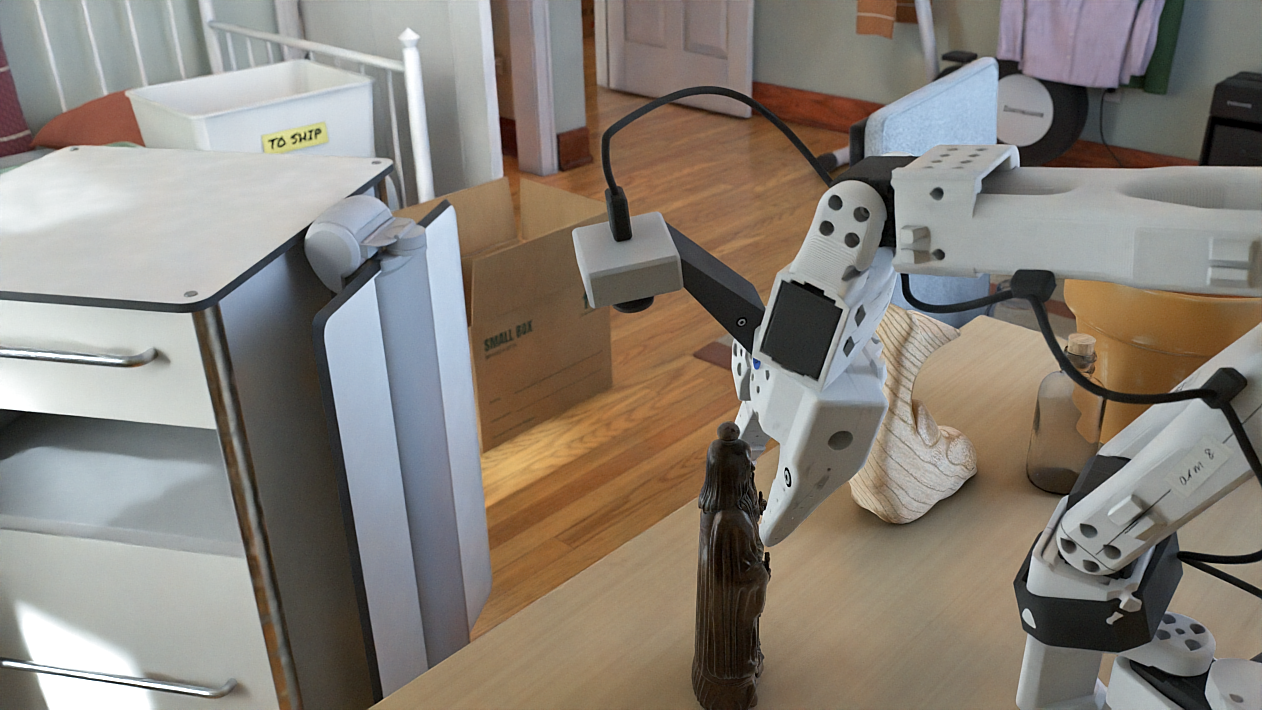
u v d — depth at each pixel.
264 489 1.096
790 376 0.402
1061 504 0.416
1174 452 0.337
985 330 0.893
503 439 2.395
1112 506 0.355
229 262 1.025
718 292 0.421
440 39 2.759
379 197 1.297
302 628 1.196
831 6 4.436
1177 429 0.339
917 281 1.519
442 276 1.253
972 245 0.353
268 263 1.043
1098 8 3.287
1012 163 0.379
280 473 1.125
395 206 2.510
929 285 1.558
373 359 1.088
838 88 4.545
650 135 4.599
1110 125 3.817
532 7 3.848
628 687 0.541
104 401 1.037
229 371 1.007
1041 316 0.337
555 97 4.066
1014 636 0.568
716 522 0.480
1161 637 0.395
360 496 1.082
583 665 0.555
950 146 0.388
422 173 2.487
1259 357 0.326
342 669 1.303
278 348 1.102
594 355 2.540
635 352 2.782
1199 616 0.578
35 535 1.139
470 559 1.422
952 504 0.675
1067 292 0.709
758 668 0.529
